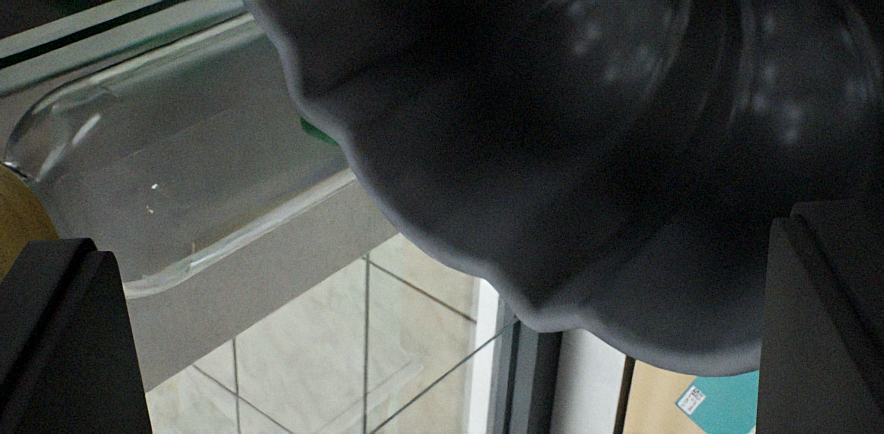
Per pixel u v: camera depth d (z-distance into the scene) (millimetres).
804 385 104
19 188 335
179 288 701
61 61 486
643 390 1318
